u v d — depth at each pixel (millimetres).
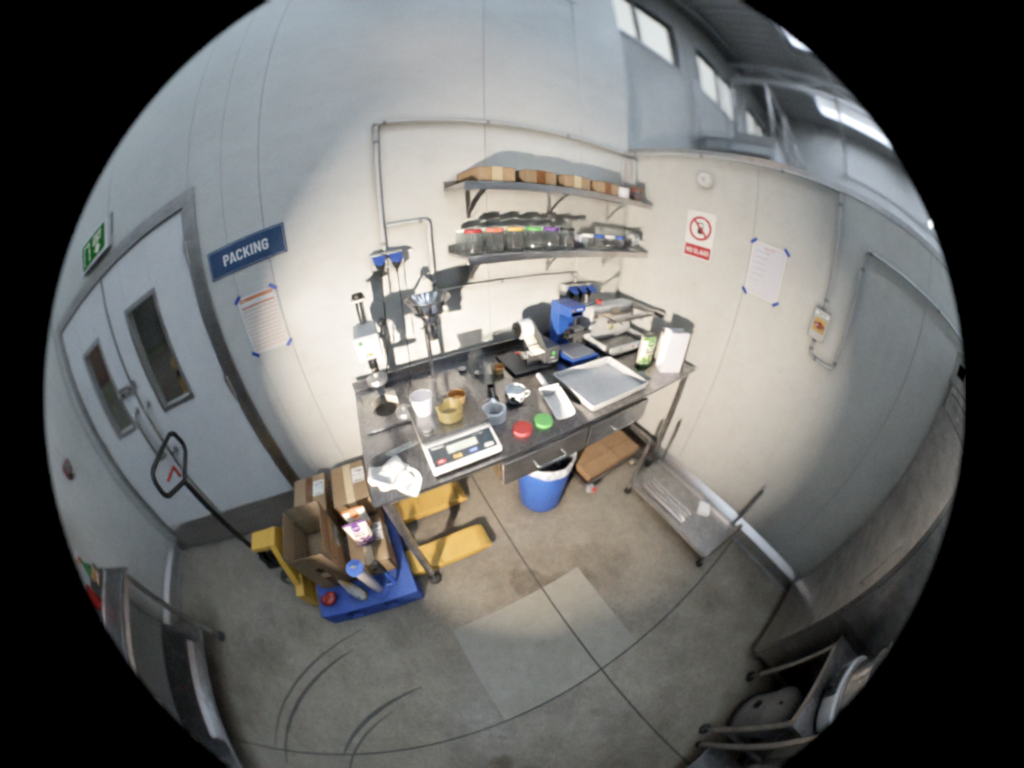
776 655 530
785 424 1061
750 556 1274
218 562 1150
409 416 1177
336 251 1029
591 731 640
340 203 917
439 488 1863
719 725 408
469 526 1716
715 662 784
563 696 840
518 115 990
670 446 1939
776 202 716
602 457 1929
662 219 1402
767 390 1142
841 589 369
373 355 1019
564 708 780
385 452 1036
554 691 869
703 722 479
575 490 1929
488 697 853
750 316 1131
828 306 677
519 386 1298
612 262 1812
